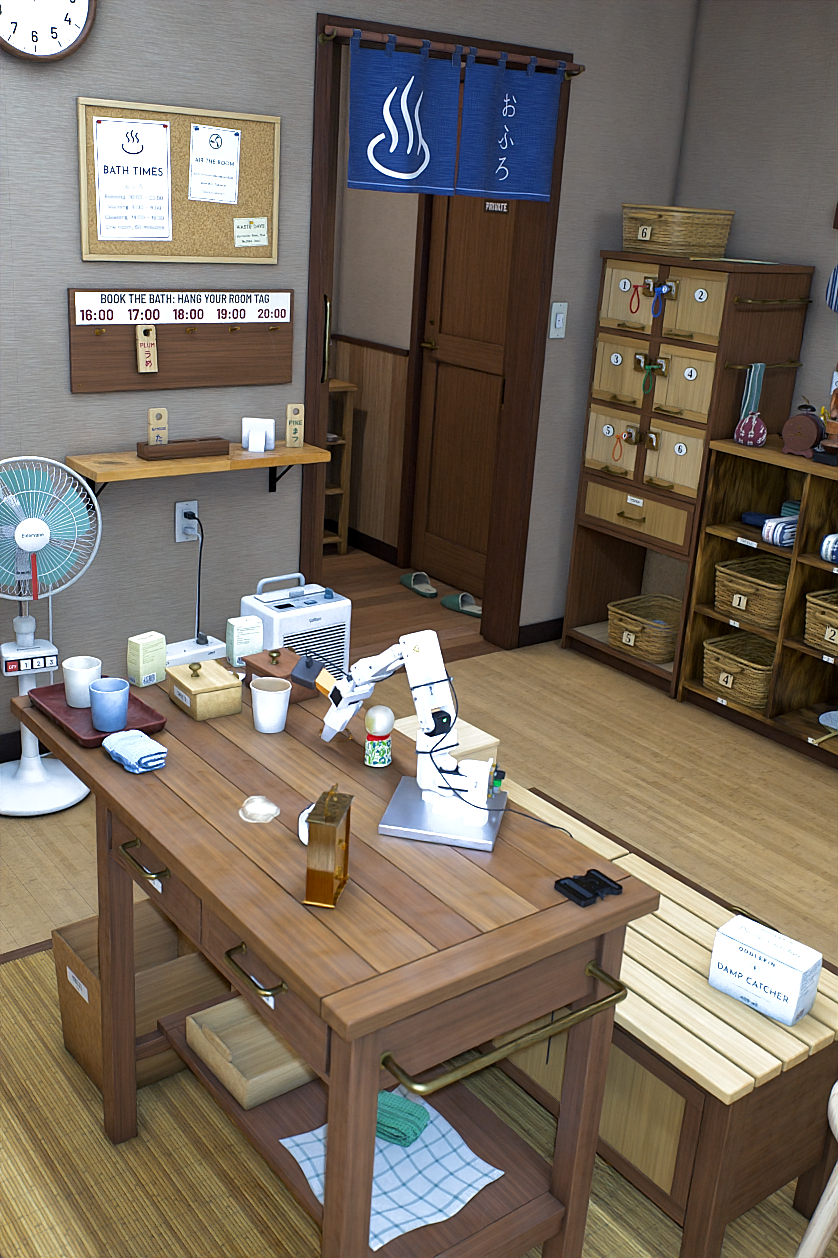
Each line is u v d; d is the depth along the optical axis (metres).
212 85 3.268
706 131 4.266
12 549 3.026
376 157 3.584
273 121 3.387
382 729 1.939
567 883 1.661
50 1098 2.246
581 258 4.239
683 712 4.138
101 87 3.097
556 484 4.495
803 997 1.881
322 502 4.056
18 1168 2.085
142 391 3.409
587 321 4.345
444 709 1.810
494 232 4.746
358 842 1.736
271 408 3.674
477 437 5.012
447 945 1.513
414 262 5.096
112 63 3.095
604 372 4.267
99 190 3.161
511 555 4.483
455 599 4.977
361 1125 1.473
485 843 1.730
